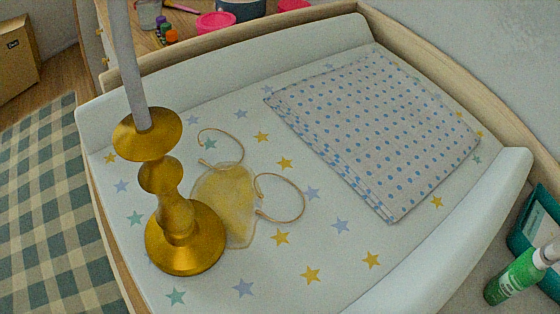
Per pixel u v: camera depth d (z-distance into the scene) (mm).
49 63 2129
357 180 380
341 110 462
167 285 293
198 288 295
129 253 310
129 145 197
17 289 970
